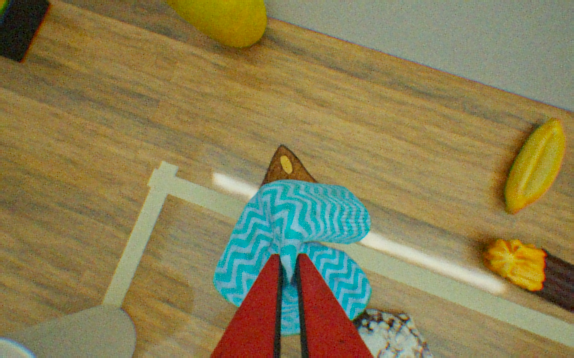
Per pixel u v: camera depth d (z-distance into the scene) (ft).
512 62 0.697
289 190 0.524
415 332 0.690
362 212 0.623
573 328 0.718
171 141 0.845
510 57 0.684
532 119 0.793
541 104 0.797
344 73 0.842
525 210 0.762
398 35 0.751
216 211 0.809
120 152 0.850
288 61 0.857
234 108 0.847
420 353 0.675
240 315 0.302
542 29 0.584
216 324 0.769
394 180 0.793
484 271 0.748
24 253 0.826
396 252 0.767
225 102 0.851
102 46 0.900
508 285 0.740
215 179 0.822
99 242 0.817
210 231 0.803
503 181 0.775
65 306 0.799
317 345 0.257
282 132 0.829
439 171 0.789
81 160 0.853
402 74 0.831
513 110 0.799
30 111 0.884
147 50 0.889
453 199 0.777
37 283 0.812
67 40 0.910
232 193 0.814
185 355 0.763
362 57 0.845
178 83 0.868
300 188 0.550
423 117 0.811
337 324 0.284
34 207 0.843
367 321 0.719
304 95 0.840
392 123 0.814
